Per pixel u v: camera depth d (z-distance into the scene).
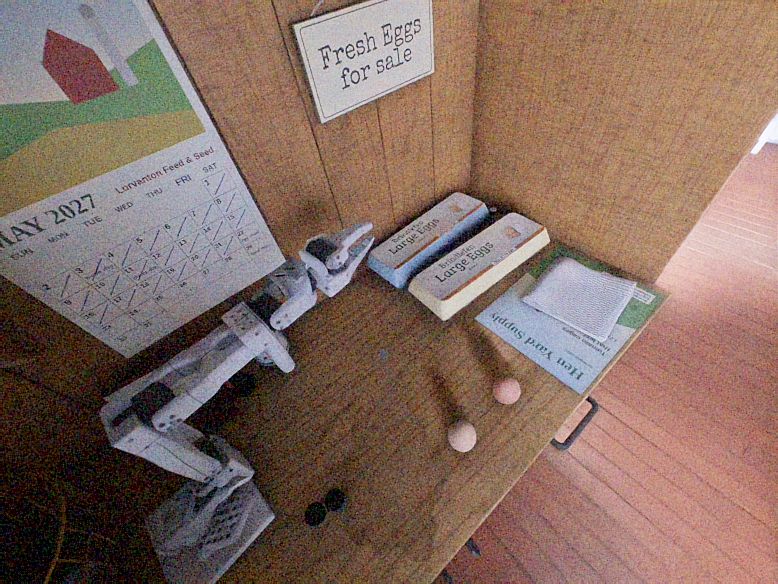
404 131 0.598
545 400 0.486
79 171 0.341
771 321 1.411
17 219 0.329
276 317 0.334
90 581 0.406
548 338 0.550
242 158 0.445
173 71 0.347
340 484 0.455
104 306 0.425
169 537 0.371
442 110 0.630
